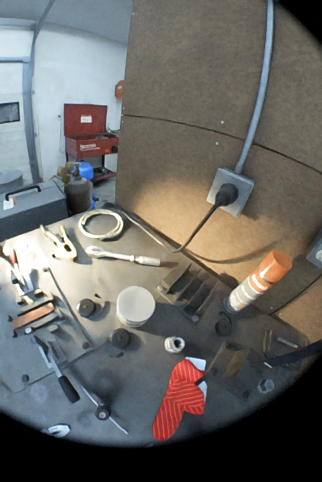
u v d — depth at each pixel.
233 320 0.314
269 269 0.242
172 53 0.366
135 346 0.271
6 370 0.159
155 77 0.450
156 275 0.459
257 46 0.194
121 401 0.159
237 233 0.400
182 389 0.173
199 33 0.277
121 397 0.167
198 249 0.532
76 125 2.307
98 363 0.228
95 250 0.497
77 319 0.314
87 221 0.657
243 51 0.225
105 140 2.260
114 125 2.842
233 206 0.346
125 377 0.206
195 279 0.420
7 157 1.785
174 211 0.578
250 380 0.133
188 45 0.319
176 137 0.478
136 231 0.635
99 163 3.049
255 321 0.297
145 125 0.561
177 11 0.277
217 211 0.439
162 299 0.387
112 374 0.210
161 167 0.567
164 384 0.192
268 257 0.257
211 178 0.428
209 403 0.140
